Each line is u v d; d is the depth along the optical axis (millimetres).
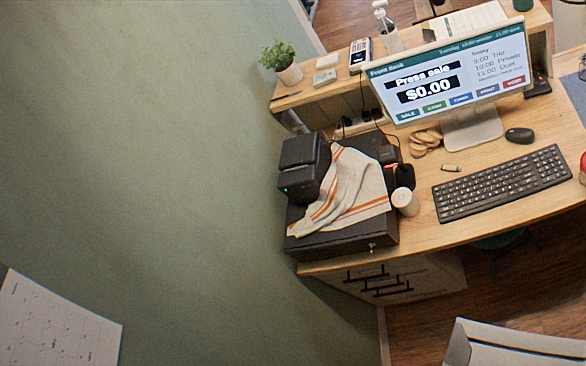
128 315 326
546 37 1218
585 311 1213
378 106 1380
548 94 1285
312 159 968
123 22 580
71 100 392
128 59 576
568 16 1962
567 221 1573
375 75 991
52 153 316
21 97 276
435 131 1224
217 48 948
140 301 371
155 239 487
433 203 1036
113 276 342
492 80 1104
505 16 1243
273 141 1116
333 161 1034
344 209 934
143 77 612
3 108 233
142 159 539
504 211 968
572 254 1436
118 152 479
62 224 285
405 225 991
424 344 1226
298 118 1364
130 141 521
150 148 573
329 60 1252
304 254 886
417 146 1166
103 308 283
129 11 605
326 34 3472
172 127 666
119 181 456
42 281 196
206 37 904
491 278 1431
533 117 1219
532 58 1405
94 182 393
